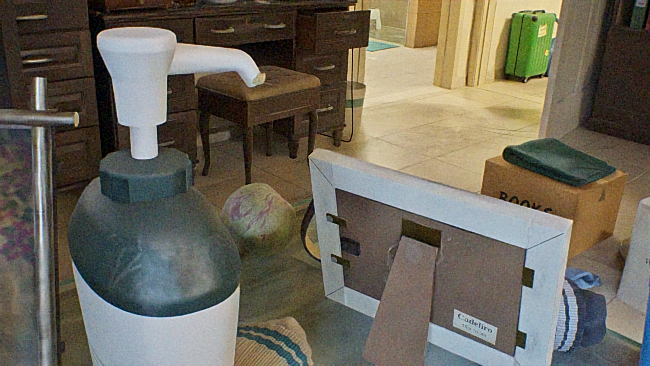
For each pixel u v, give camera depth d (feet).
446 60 15.228
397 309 1.515
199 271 0.697
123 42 0.671
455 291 1.501
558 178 7.427
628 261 6.568
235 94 8.357
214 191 8.913
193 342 0.711
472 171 10.136
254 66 0.795
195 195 0.778
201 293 0.691
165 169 0.736
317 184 1.610
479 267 1.417
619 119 12.135
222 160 10.080
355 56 12.689
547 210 7.474
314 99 9.249
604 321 1.584
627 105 11.981
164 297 0.676
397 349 1.520
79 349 1.599
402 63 18.049
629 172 10.432
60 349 1.370
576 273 6.915
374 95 14.437
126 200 0.729
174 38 0.710
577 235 7.438
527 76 16.245
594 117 12.552
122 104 0.714
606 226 7.921
